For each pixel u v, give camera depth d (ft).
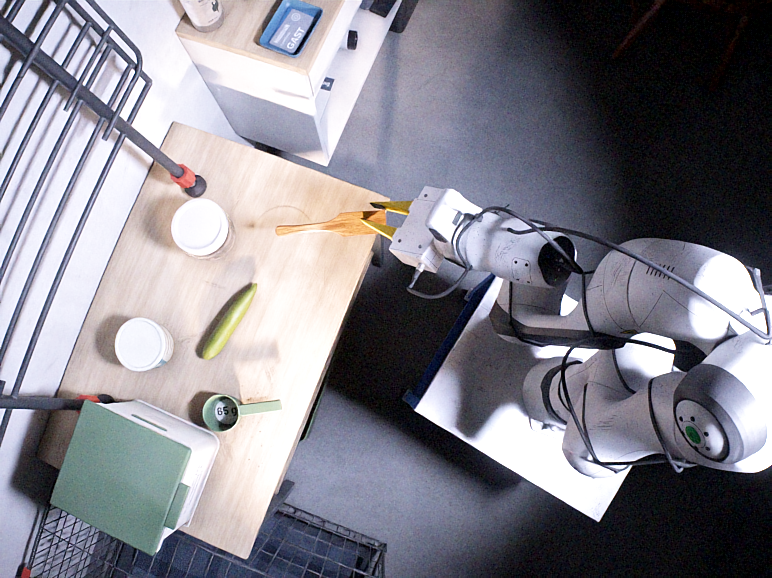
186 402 3.618
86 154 2.681
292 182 3.785
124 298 3.701
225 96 4.221
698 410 1.628
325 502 5.632
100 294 3.706
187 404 3.616
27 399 2.826
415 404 4.063
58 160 2.821
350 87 5.056
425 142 6.068
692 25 6.251
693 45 6.216
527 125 6.086
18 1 1.948
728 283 1.696
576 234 2.000
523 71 6.165
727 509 5.570
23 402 2.787
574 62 6.180
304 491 5.646
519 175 6.018
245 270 3.717
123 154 3.431
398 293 5.877
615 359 2.674
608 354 2.751
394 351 5.807
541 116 6.099
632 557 5.528
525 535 5.574
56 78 2.304
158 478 2.907
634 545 5.543
